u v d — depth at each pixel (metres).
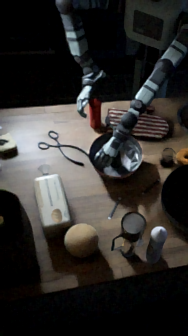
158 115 2.099
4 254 1.345
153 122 2.036
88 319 2.225
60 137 1.922
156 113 2.103
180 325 2.454
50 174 1.812
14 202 1.439
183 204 1.847
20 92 3.136
